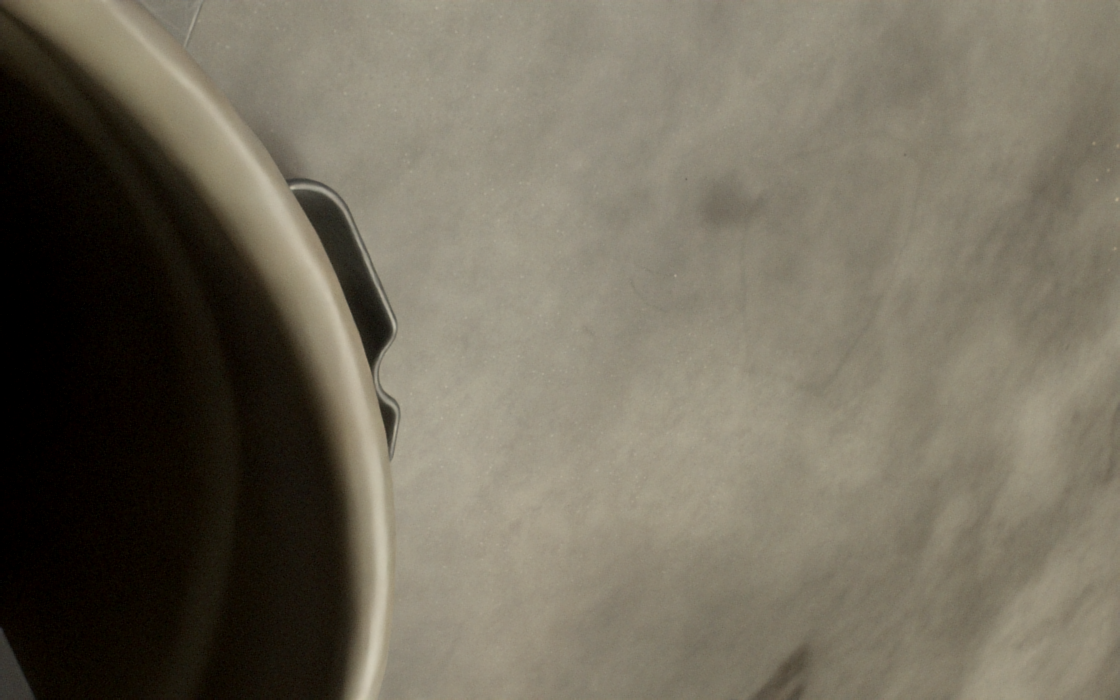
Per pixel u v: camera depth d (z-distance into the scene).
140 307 0.197
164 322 0.191
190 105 0.126
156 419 0.210
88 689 0.228
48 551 0.243
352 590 0.173
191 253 0.173
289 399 0.164
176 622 0.215
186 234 0.168
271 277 0.142
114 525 0.228
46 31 0.115
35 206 0.215
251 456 0.191
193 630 0.213
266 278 0.142
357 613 0.175
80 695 0.229
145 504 0.220
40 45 0.149
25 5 0.112
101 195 0.180
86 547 0.235
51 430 0.243
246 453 0.193
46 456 0.245
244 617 0.204
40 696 0.235
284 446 0.175
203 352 0.188
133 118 0.126
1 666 0.067
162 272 0.181
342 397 0.155
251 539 0.199
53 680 0.234
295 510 0.180
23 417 0.252
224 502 0.202
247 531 0.200
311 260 0.143
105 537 0.230
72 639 0.234
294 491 0.178
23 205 0.221
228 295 0.165
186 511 0.209
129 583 0.225
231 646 0.207
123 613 0.225
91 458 0.233
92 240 0.200
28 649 0.240
